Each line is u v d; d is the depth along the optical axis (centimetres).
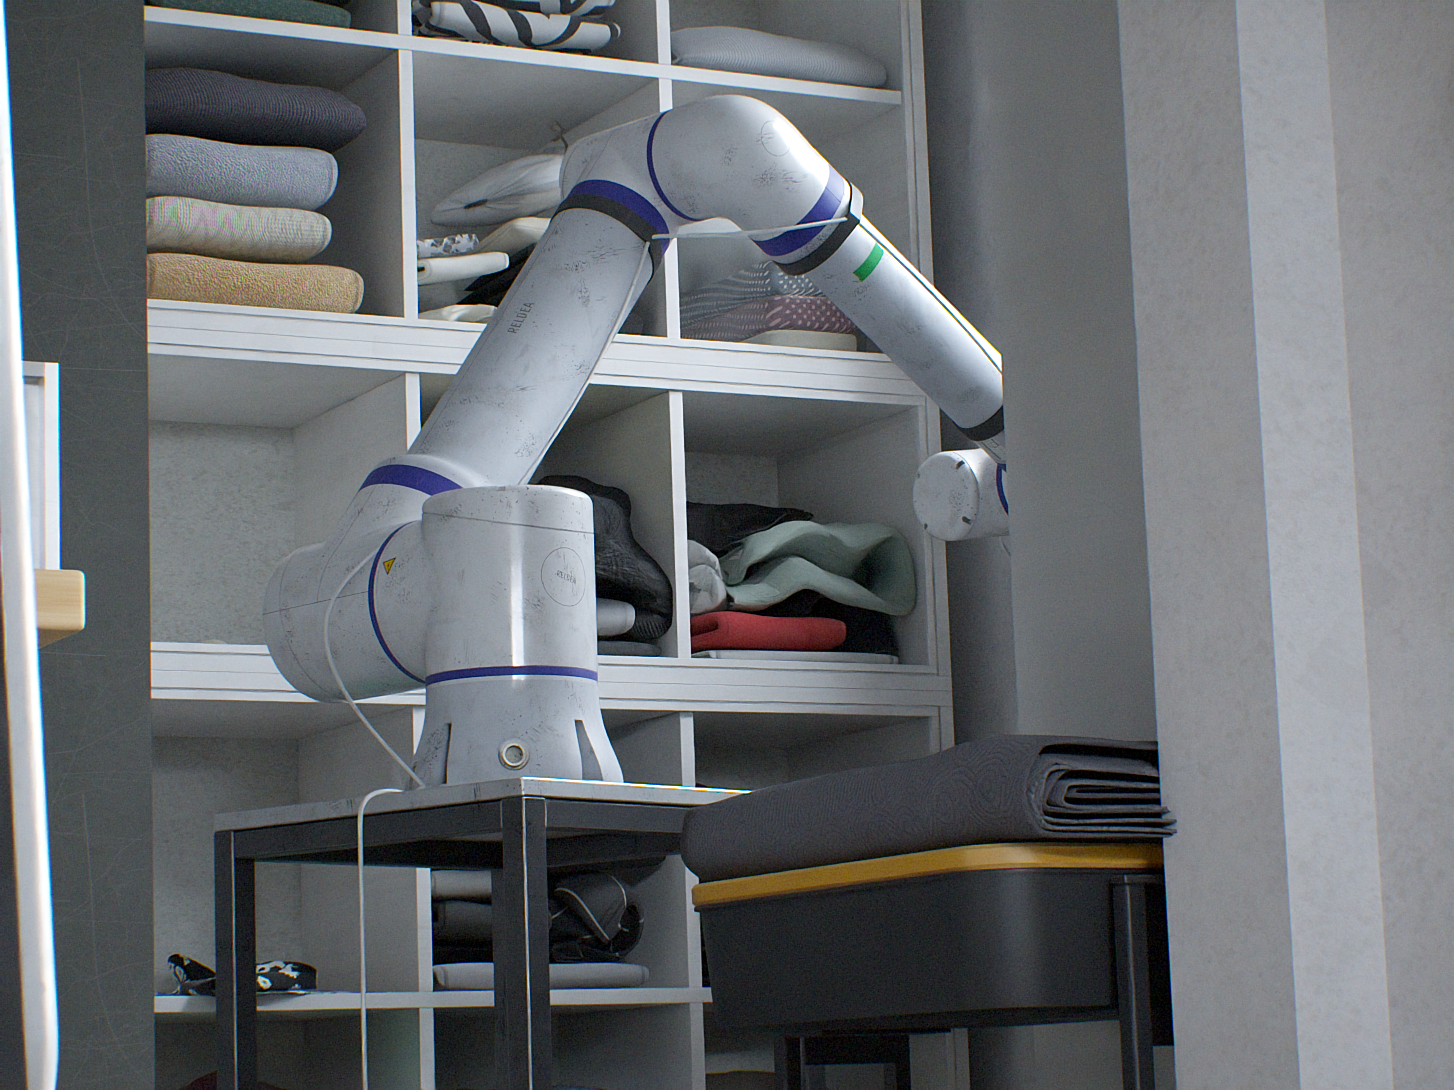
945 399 391.4
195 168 424.2
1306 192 249.5
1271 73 249.7
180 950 445.6
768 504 493.6
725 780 483.9
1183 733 251.0
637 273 370.9
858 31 480.5
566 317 366.2
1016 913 253.0
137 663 198.3
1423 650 240.2
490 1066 462.0
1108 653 298.9
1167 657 253.1
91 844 195.5
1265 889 241.9
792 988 273.5
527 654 328.8
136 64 203.8
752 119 369.9
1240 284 247.4
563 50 454.6
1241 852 244.4
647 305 453.7
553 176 449.7
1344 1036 239.9
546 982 306.1
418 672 340.4
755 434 478.4
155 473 453.8
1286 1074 239.0
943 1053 450.4
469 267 439.2
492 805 309.5
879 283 381.3
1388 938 242.2
